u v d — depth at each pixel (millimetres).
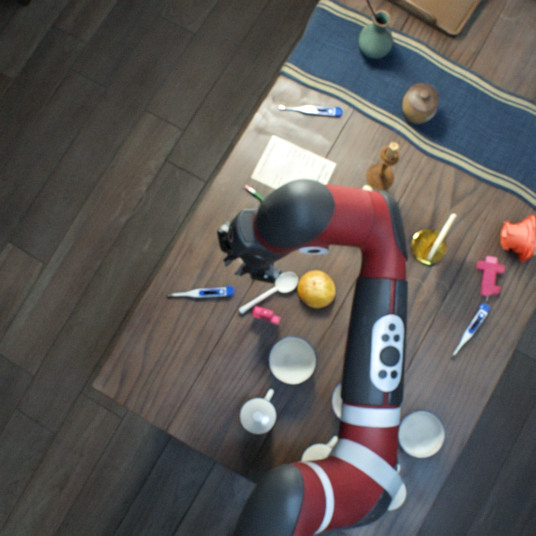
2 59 2453
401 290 1085
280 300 1551
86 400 2243
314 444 1497
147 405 1511
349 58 1649
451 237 1575
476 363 1526
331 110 1616
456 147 1610
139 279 2311
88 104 2418
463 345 1533
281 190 1048
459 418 1505
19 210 2353
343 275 1560
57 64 2447
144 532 2170
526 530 2167
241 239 1123
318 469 1021
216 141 2393
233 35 2463
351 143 1613
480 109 1627
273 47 2454
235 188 1595
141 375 1522
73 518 2177
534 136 1616
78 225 2343
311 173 1600
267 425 1434
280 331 1539
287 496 976
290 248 1080
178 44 2458
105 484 2196
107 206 2354
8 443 2218
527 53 1655
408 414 1453
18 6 2490
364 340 1081
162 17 2477
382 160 1464
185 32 2466
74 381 2253
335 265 1564
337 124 1621
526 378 2253
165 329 1540
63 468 2204
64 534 2168
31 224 2344
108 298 2300
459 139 1614
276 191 1059
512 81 1641
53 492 2191
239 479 2200
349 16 1668
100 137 2397
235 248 1151
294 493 977
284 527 969
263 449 1495
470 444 2217
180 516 2179
